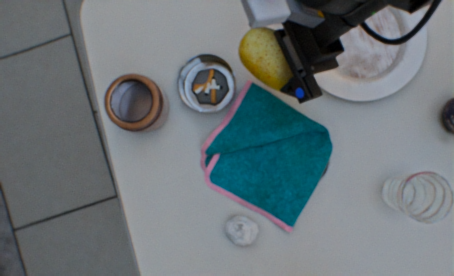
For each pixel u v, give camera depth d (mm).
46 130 1313
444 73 576
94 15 580
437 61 577
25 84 1321
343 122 572
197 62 568
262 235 563
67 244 1294
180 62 576
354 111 573
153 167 568
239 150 564
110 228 1297
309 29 415
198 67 574
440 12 581
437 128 572
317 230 564
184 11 580
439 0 326
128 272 1289
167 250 562
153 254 562
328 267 561
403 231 564
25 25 1332
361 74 571
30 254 1291
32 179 1304
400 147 570
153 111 522
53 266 1290
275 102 565
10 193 1302
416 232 564
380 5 384
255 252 562
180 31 579
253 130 559
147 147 570
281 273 561
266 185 553
